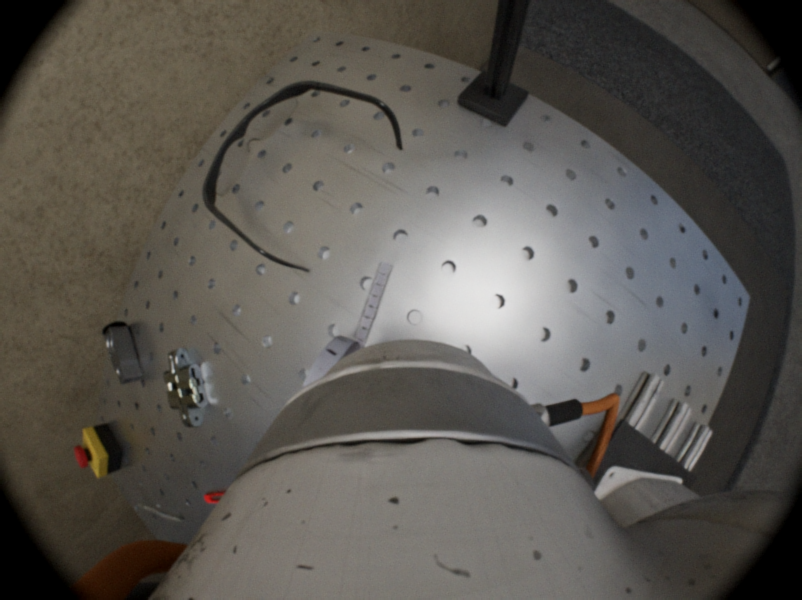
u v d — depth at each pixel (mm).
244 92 325
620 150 928
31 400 148
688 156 866
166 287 260
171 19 143
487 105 220
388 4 397
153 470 241
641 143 915
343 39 271
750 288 735
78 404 255
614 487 150
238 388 233
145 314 263
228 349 239
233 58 263
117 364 225
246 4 205
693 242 189
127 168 228
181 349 237
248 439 227
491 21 783
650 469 151
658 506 104
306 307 232
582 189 212
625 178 207
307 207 243
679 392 177
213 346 242
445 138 234
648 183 203
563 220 212
